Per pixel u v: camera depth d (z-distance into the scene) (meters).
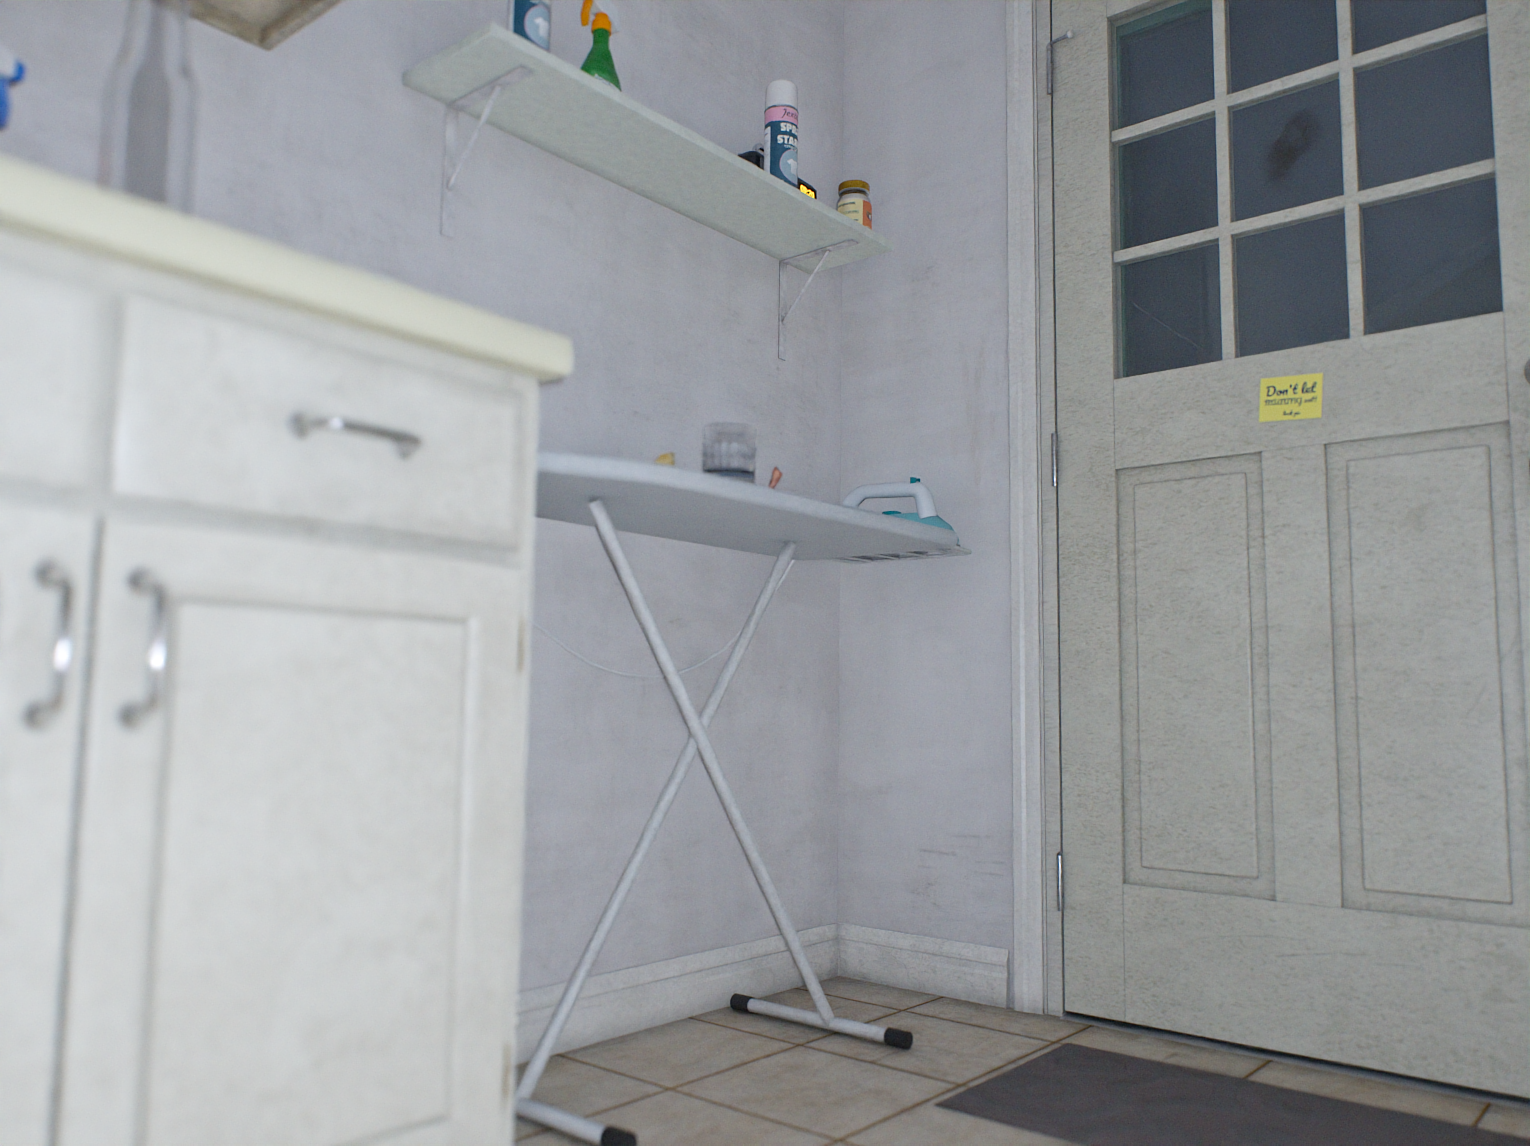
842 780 2.512
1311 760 1.921
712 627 2.244
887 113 2.599
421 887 1.021
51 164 1.404
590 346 2.048
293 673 0.944
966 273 2.429
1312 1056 1.879
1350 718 1.900
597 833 1.994
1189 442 2.099
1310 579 1.947
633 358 2.126
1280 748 1.953
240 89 1.590
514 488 1.116
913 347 2.497
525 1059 1.836
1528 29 1.816
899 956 2.370
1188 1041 1.996
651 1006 2.047
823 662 2.503
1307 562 1.953
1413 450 1.877
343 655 0.978
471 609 1.071
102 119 1.452
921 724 2.399
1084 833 2.157
